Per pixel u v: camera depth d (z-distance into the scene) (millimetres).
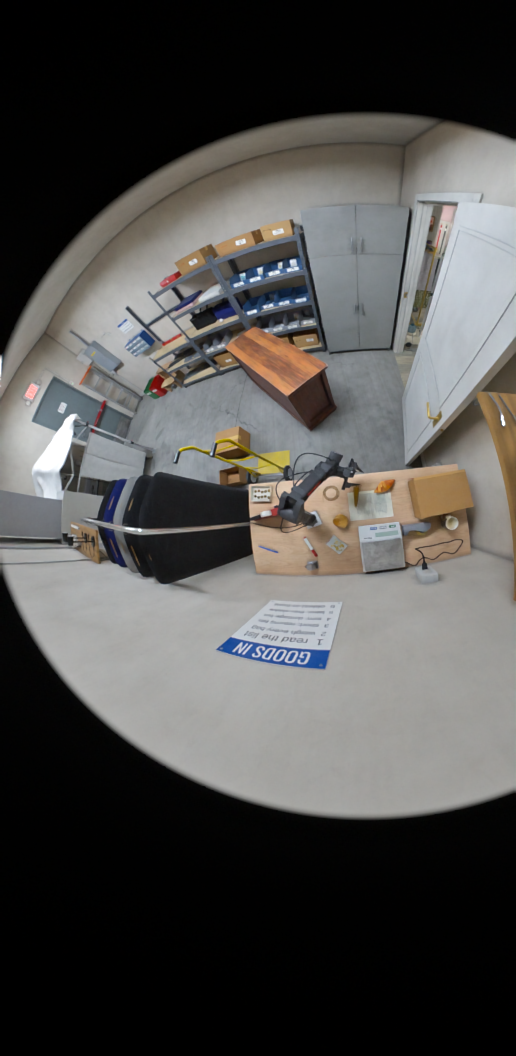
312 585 766
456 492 904
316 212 529
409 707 129
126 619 170
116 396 1746
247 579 788
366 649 313
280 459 2009
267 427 2121
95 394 1231
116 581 325
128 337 1119
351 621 453
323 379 1563
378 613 492
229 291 1138
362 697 162
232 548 983
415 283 1313
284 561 930
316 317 1816
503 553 745
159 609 305
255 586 708
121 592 276
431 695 148
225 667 185
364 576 863
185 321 1481
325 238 797
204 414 2198
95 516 710
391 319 1863
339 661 270
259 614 457
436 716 100
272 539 961
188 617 330
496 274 311
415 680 194
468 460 1076
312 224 638
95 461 966
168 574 471
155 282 698
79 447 1028
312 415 1934
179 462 2003
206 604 449
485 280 372
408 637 345
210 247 645
